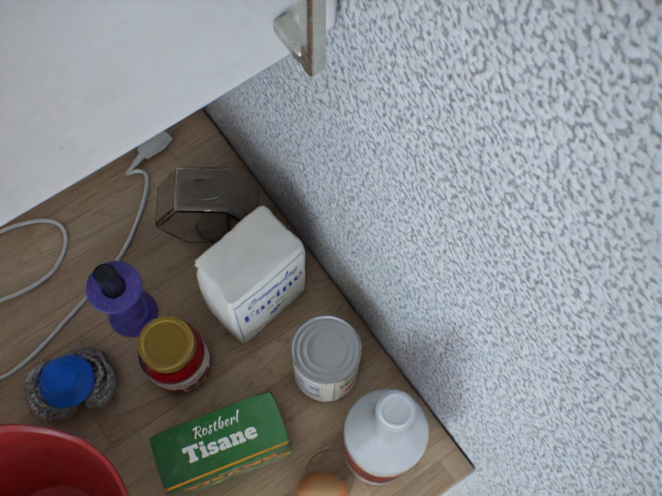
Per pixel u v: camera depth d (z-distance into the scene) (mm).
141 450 1000
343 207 835
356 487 986
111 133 510
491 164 504
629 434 563
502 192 513
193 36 481
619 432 575
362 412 814
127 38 448
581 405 604
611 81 365
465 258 629
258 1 491
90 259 1074
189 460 920
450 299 715
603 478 653
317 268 1070
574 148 418
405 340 932
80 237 1083
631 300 457
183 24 467
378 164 674
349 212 827
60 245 1080
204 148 1122
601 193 421
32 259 1074
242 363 1032
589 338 528
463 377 820
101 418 1012
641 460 572
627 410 544
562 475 735
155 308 1050
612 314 485
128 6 429
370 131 647
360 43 568
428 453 998
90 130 495
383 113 603
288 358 1034
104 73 460
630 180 394
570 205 453
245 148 1070
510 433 794
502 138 474
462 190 562
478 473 1003
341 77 634
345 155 734
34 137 470
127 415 1013
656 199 386
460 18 440
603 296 481
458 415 923
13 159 475
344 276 1008
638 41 337
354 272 953
